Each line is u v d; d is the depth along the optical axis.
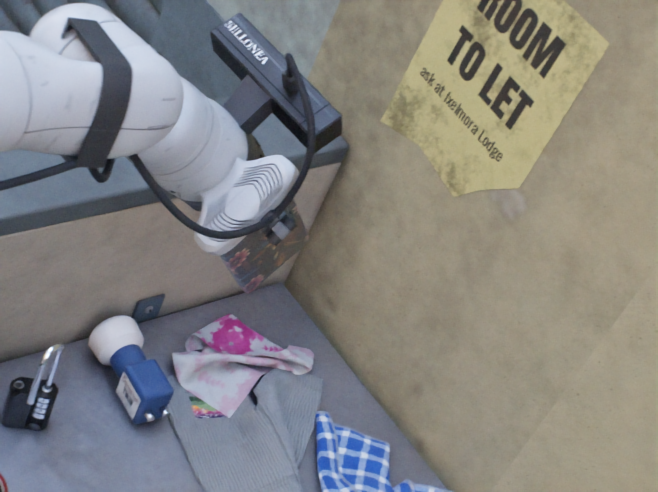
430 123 1.460
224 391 1.522
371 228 1.576
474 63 1.391
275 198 0.919
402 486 1.503
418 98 1.467
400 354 1.584
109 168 0.816
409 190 1.511
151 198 1.397
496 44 1.361
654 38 1.213
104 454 1.400
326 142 0.938
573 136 1.310
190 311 1.607
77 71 0.727
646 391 1.307
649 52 1.221
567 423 1.398
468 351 1.492
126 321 1.473
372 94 1.525
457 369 1.512
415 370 1.569
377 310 1.600
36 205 1.297
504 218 1.406
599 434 1.367
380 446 1.540
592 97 1.282
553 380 1.400
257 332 1.622
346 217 1.608
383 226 1.559
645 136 1.244
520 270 1.404
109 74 0.738
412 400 1.585
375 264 1.584
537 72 1.327
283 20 1.621
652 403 1.304
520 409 1.447
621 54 1.245
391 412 1.620
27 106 0.704
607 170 1.287
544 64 1.318
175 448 1.441
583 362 1.363
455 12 1.396
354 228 1.600
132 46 0.773
